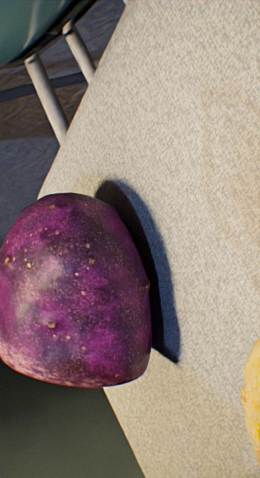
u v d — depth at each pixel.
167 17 0.288
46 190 0.417
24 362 0.339
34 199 0.894
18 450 1.250
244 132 0.271
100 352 0.332
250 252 0.286
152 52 0.302
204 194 0.300
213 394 0.334
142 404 0.392
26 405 1.279
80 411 1.297
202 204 0.303
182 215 0.316
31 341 0.335
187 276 0.326
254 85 0.259
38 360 0.336
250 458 0.323
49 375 0.337
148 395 0.384
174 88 0.297
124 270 0.328
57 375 0.336
